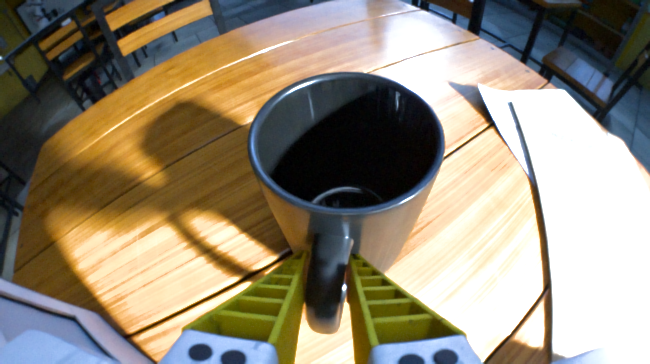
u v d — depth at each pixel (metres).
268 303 0.061
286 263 0.094
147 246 0.185
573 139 0.214
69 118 1.754
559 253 0.149
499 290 0.147
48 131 1.715
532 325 0.127
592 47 1.850
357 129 0.153
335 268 0.086
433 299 0.151
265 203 0.203
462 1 0.558
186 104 0.292
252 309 0.061
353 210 0.082
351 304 0.084
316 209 0.083
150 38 0.661
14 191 1.274
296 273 0.083
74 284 0.162
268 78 0.303
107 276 0.169
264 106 0.114
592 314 0.115
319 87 0.128
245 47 0.365
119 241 0.189
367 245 0.103
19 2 1.858
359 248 0.104
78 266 0.173
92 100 1.670
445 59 0.312
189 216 0.200
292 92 0.122
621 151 0.196
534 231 0.167
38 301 0.089
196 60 0.363
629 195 0.163
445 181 0.202
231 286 0.172
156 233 0.192
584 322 0.114
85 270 0.171
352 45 0.339
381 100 0.129
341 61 0.314
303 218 0.089
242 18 2.366
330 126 0.152
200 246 0.184
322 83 0.126
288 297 0.064
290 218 0.096
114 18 0.547
